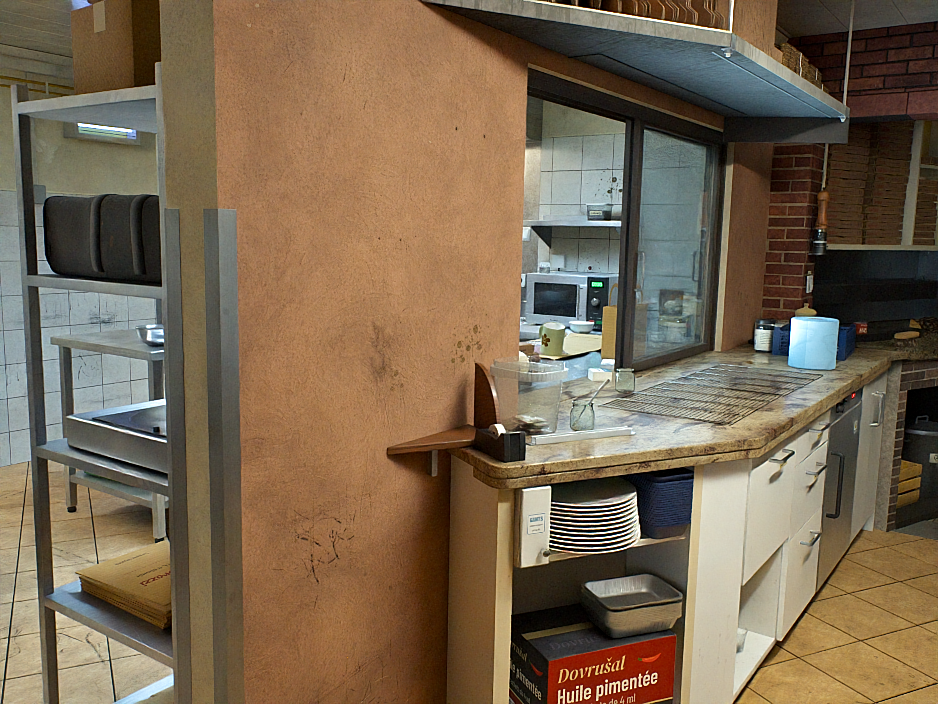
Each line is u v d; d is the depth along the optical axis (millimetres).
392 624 2046
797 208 4223
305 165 1666
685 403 2648
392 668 2063
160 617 1882
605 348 3558
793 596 2848
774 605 2756
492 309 2273
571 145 5014
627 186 3100
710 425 2344
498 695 1997
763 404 2659
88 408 5360
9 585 3335
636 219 3084
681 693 2258
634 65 2566
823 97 3174
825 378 3187
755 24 2616
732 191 3808
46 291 5063
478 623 2054
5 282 4862
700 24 2304
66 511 4205
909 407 4970
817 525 3059
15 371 4959
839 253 5174
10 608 3136
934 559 3814
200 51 1486
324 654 1854
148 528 3990
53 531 3928
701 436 2212
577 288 4613
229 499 1589
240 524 1617
